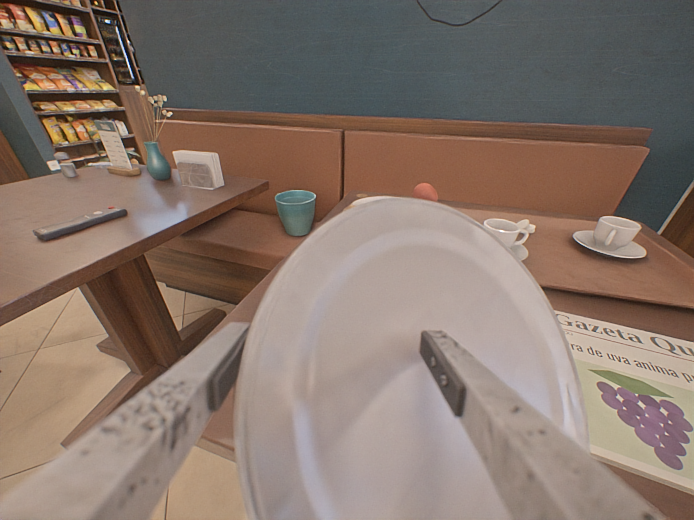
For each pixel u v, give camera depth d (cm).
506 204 109.6
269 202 146.0
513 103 101.8
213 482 85.4
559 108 98.4
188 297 160.1
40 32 271.0
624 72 88.9
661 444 25.4
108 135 97.2
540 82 96.5
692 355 34.1
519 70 96.7
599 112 95.6
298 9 108.5
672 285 46.9
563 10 86.5
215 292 146.5
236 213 149.2
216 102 139.0
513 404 6.0
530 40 92.1
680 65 84.4
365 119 116.0
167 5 123.3
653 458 24.4
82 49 305.5
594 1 83.6
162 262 148.2
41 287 45.5
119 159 101.3
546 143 95.9
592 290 42.5
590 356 33.8
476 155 104.5
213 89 136.1
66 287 48.6
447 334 9.6
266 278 48.0
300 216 119.7
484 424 5.9
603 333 37.0
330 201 134.1
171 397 5.8
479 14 92.9
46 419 100.9
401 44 103.6
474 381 6.8
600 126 94.5
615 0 82.2
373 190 124.4
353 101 118.7
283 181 136.9
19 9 259.8
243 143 133.6
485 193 110.0
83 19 310.2
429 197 74.6
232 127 131.0
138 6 127.6
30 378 114.9
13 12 254.8
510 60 96.2
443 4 94.5
